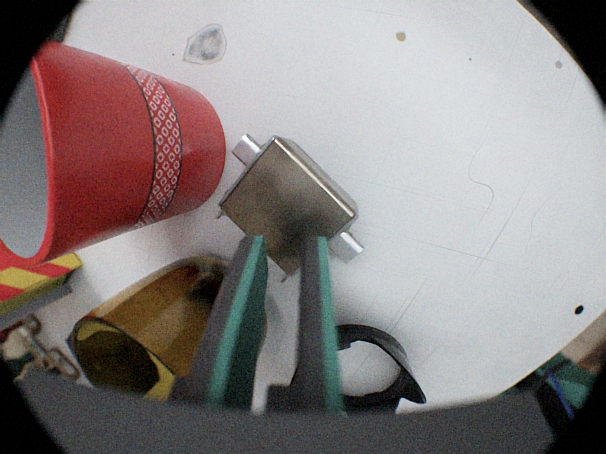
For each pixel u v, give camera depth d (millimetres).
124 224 87
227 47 117
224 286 66
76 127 52
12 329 232
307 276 70
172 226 158
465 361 141
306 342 52
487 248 119
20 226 77
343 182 126
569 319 118
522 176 105
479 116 102
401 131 113
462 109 103
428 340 142
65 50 52
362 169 122
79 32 130
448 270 128
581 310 114
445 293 132
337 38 106
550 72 87
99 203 67
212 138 118
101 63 63
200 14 113
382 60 105
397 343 143
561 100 89
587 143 91
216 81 124
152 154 82
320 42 108
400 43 101
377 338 137
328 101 116
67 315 232
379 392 162
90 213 65
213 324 55
